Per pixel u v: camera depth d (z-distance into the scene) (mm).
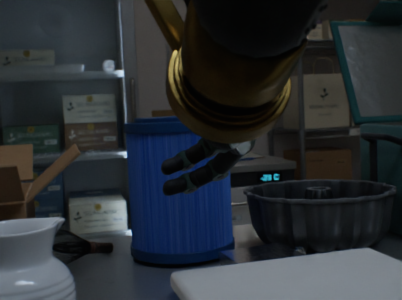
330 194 975
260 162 2398
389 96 1189
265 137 2967
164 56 2817
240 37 223
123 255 977
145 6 2778
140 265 910
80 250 964
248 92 259
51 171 834
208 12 224
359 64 1203
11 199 727
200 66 260
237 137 285
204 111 278
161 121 880
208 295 644
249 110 282
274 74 250
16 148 1025
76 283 831
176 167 420
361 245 908
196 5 232
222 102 267
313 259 771
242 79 254
